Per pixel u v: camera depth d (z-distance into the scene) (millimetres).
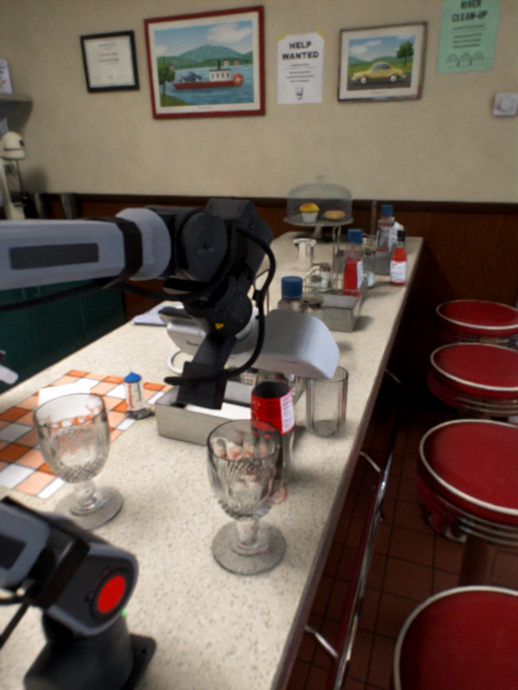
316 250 2055
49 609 319
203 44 2308
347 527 1818
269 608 490
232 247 421
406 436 2363
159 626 474
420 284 2378
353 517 1865
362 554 1417
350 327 1173
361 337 1151
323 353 500
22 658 447
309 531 585
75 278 313
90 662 379
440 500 1062
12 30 2642
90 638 376
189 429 750
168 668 436
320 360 496
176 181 2630
